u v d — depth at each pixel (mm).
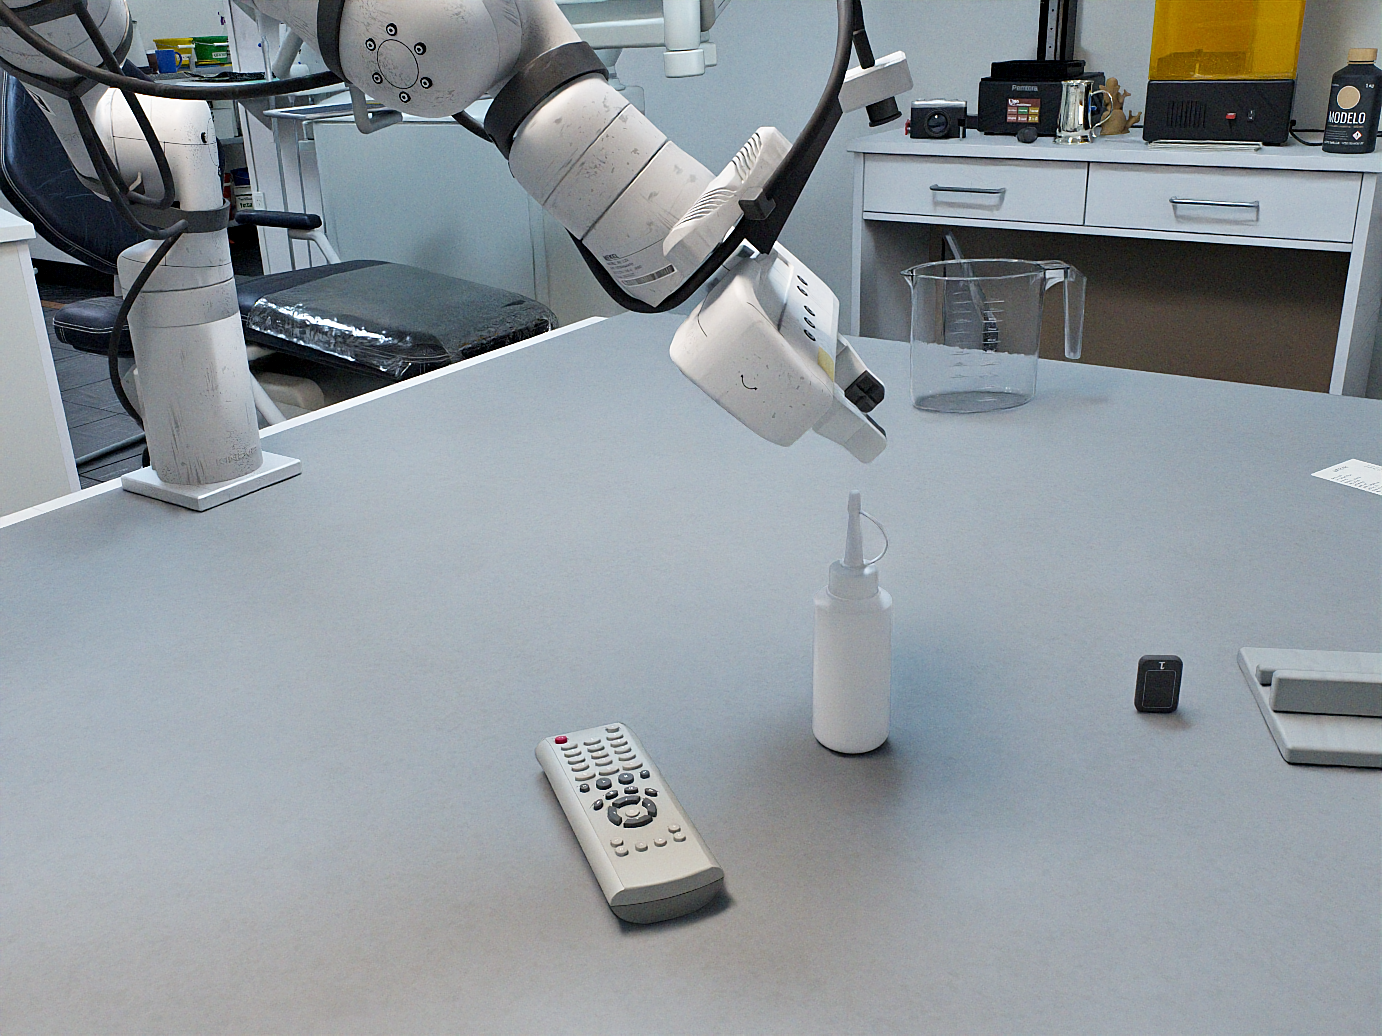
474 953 591
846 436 673
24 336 2270
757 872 639
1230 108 2683
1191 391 1364
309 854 664
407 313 2661
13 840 683
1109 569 957
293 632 901
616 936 599
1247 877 624
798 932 598
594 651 861
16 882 650
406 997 566
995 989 560
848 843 659
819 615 712
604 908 618
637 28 1986
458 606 932
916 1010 550
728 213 619
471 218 3198
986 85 3004
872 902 616
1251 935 586
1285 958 572
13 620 933
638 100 3223
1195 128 2723
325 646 880
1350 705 731
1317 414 1279
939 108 2994
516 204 3134
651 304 683
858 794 699
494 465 1213
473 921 612
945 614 896
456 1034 545
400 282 2864
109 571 1010
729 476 1166
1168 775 706
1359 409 1290
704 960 582
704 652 855
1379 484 1097
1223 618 878
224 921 617
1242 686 793
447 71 622
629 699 801
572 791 671
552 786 690
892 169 3026
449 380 1492
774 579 958
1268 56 2723
